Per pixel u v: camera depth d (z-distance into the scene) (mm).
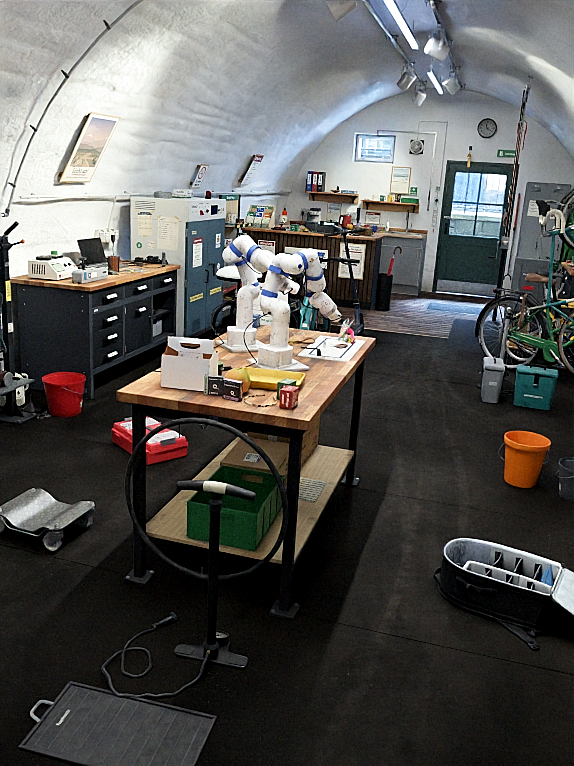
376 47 7211
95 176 5711
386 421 5007
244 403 2574
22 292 5021
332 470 3596
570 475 3816
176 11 4639
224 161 8093
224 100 6753
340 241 9139
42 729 2087
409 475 4104
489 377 5517
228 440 4479
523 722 2232
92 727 2109
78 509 3209
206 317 6920
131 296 5483
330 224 9191
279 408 2542
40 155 4901
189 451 4266
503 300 6520
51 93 4513
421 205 10885
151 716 2168
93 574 2919
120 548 3133
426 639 2625
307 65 7209
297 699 2284
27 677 2303
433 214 10821
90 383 5052
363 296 9240
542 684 2412
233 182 8807
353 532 3401
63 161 5188
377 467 4193
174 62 5414
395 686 2368
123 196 6370
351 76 8412
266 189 10170
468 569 2850
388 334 7867
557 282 10599
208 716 2177
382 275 9127
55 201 5357
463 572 2780
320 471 3575
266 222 9449
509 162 10357
